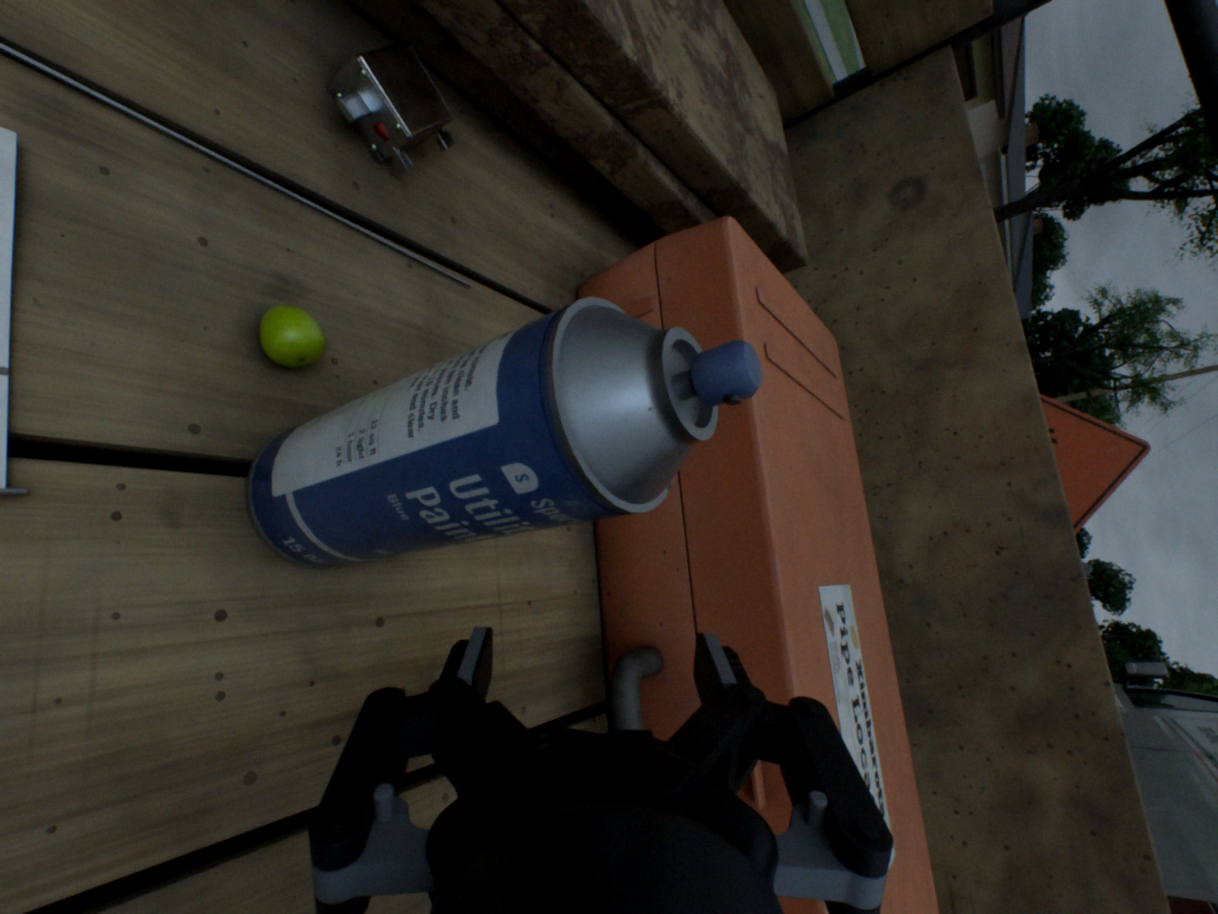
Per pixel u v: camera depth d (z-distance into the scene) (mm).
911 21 692
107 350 218
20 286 201
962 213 703
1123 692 5881
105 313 219
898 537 708
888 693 522
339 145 322
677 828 111
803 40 703
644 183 488
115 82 238
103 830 192
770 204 604
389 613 291
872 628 520
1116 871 569
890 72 769
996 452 659
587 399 154
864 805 149
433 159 380
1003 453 656
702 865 105
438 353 350
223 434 244
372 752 160
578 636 405
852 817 145
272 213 281
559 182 500
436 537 207
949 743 657
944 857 649
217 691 226
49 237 210
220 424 244
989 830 629
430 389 186
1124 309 16494
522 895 99
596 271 522
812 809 150
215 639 228
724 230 411
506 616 354
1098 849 578
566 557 411
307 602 260
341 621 271
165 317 235
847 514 526
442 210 378
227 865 219
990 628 646
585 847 105
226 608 234
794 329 492
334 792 146
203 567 230
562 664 386
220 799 220
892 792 469
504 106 429
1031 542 633
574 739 170
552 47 366
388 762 162
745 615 362
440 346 352
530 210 458
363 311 312
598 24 355
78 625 197
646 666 371
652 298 431
